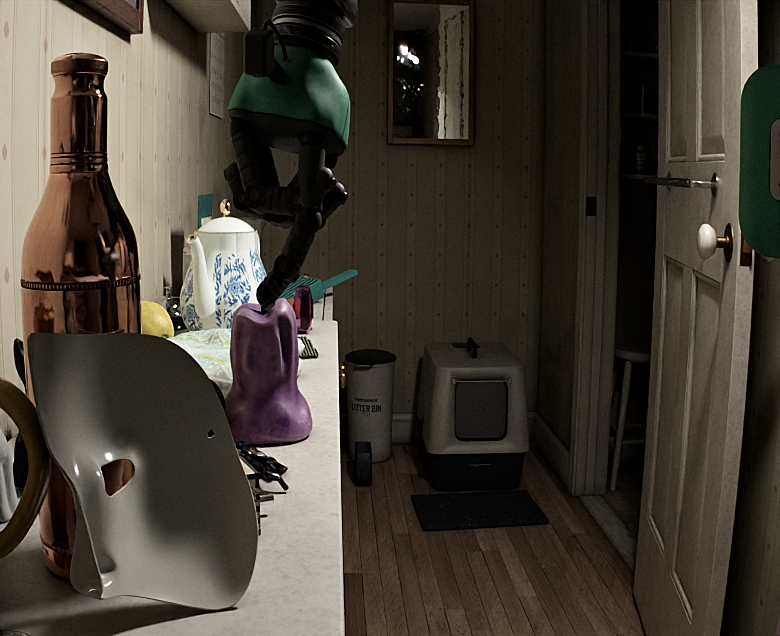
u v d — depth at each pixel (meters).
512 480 3.213
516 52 3.602
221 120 2.525
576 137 3.143
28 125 0.882
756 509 1.700
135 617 0.480
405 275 3.689
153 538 0.499
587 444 3.122
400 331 3.718
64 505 0.506
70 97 0.494
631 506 3.033
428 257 3.687
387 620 2.252
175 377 0.524
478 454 3.179
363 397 3.476
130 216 1.390
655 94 3.318
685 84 1.872
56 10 0.956
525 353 3.768
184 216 1.918
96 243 0.494
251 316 0.807
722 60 1.537
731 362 1.457
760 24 1.660
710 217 1.631
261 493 0.690
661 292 2.133
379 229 3.658
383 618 2.262
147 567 0.485
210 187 2.324
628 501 3.083
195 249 1.179
